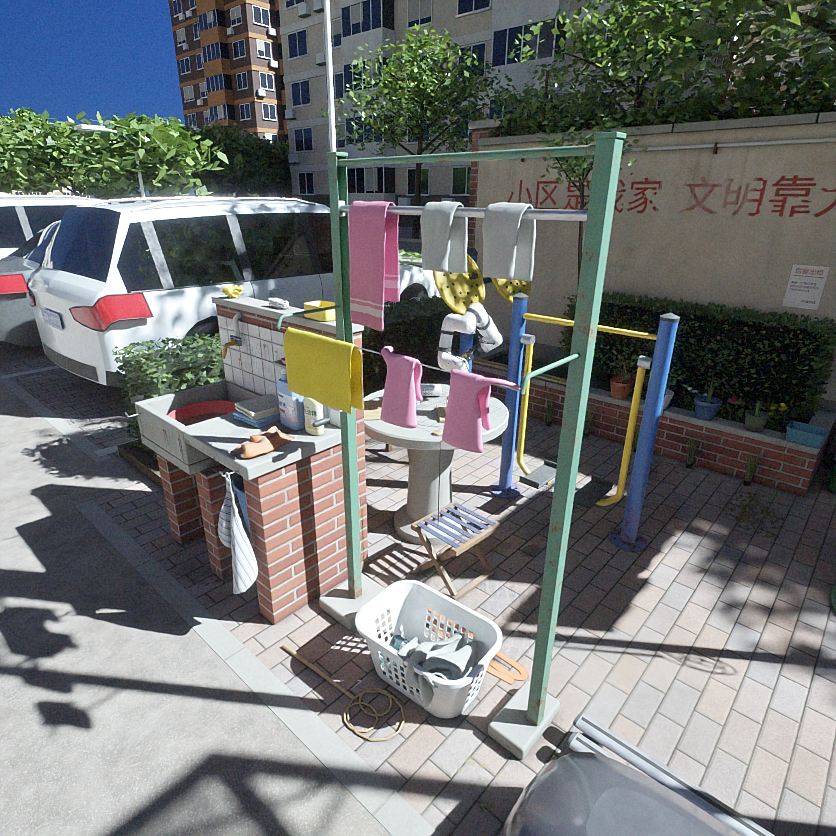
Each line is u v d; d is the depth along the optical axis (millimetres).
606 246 1269
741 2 3745
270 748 1822
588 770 1474
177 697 2004
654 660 2182
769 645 2260
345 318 1993
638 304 4297
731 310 3943
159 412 2500
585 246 1272
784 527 3077
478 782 1721
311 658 2178
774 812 1643
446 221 1499
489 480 3564
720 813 1553
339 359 1565
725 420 3659
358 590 2422
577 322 1338
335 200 1798
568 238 4785
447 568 2714
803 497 3386
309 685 2058
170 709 1957
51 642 2246
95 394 5043
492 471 3681
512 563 2755
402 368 1405
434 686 1801
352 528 2281
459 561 2767
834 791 1703
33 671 2108
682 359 4144
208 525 2539
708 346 3954
